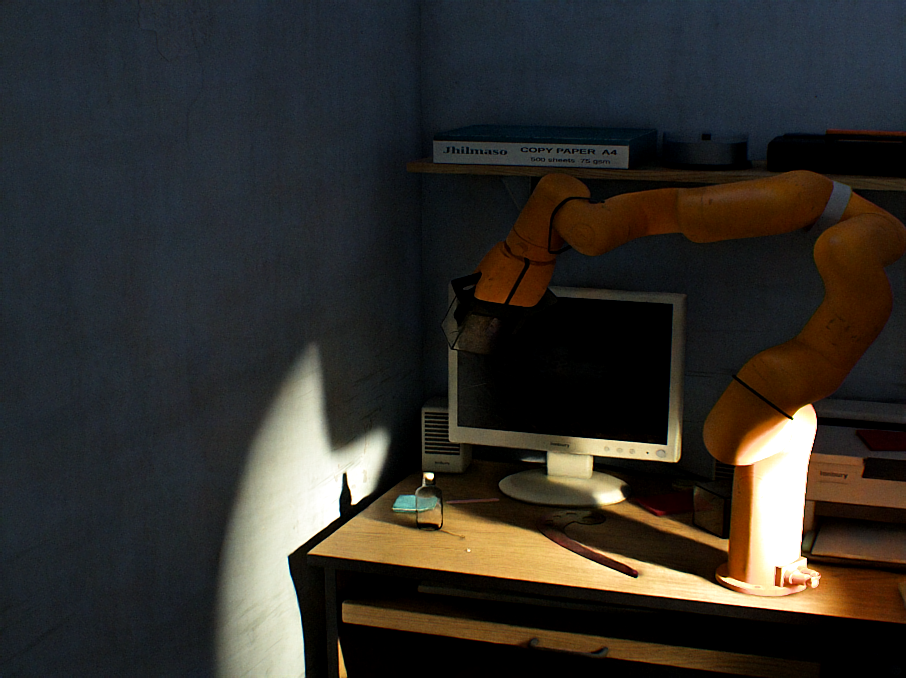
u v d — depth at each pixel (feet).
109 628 5.715
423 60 8.242
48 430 5.221
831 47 7.521
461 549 7.207
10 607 5.089
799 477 6.550
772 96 7.682
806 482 7.187
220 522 6.513
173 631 6.196
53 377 5.222
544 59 8.021
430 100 8.290
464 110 8.242
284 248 6.863
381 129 7.808
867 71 7.494
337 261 7.438
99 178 5.376
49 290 5.151
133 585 5.860
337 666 7.419
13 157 4.882
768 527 6.572
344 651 7.471
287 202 6.847
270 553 7.017
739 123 7.774
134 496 5.811
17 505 5.083
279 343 6.907
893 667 6.688
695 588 6.702
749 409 6.205
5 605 5.061
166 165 5.809
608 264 8.206
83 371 5.398
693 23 7.715
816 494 7.186
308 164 7.018
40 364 5.141
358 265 7.692
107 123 5.389
